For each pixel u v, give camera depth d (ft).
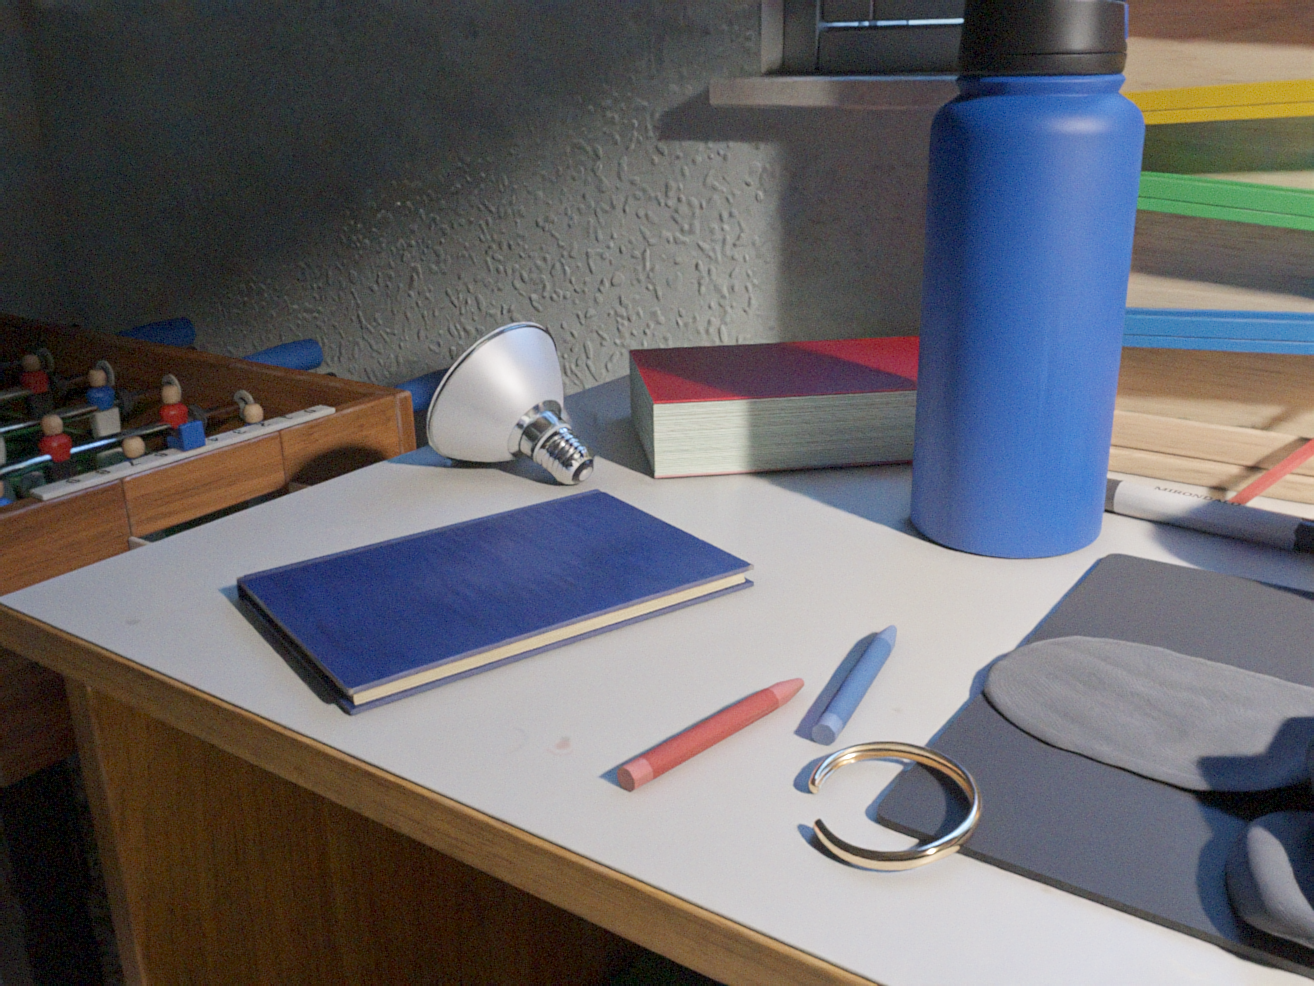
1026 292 1.762
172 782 2.036
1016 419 1.825
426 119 3.672
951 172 1.783
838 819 1.272
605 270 3.450
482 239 3.681
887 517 2.086
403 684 1.527
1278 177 2.213
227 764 2.123
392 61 3.684
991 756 1.358
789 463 2.317
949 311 1.839
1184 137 2.283
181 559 1.962
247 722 1.509
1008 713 1.434
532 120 3.446
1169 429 2.217
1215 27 2.203
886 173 2.893
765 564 1.904
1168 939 1.093
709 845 1.234
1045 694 1.471
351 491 2.255
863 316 3.033
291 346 3.932
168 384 3.611
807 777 1.346
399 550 1.883
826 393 2.277
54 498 2.397
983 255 1.772
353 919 2.450
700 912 1.148
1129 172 1.745
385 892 2.513
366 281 4.024
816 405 2.287
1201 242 2.318
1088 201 1.721
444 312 3.859
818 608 1.751
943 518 1.938
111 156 4.632
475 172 3.621
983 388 1.830
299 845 2.295
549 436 2.236
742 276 3.199
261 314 4.386
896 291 2.964
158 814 2.025
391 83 3.712
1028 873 1.173
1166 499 2.011
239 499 2.748
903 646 1.636
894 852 1.177
